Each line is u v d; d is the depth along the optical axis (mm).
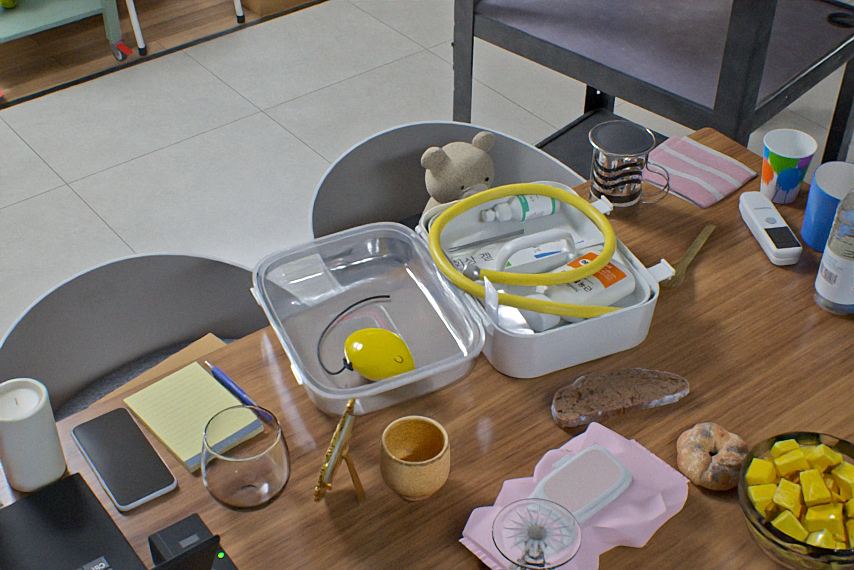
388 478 1349
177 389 1501
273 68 3643
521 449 1441
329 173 2094
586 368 1551
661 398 1490
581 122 3051
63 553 1291
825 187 1743
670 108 2224
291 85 3566
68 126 3379
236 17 3898
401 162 2193
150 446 1427
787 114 3464
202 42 3766
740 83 2089
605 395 1494
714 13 2480
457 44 2525
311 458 1426
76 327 1849
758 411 1494
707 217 1808
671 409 1495
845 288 1600
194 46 3745
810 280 1694
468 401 1502
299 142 3326
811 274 1705
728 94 2117
